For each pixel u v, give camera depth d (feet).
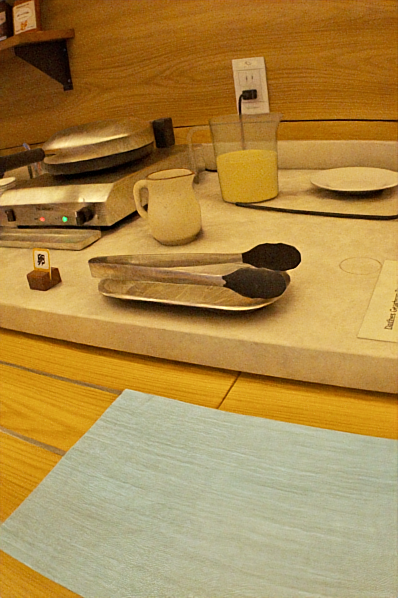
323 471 1.112
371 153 2.948
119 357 1.689
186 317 1.552
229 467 1.166
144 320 1.567
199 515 1.037
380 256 1.797
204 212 2.551
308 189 2.735
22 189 2.644
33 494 1.127
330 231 2.091
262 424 1.290
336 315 1.451
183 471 1.170
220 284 1.502
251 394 1.424
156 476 1.162
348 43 2.714
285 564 0.890
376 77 2.750
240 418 1.326
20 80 3.850
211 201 2.727
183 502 1.078
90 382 1.569
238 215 2.436
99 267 1.735
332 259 1.822
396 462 1.095
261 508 1.033
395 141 2.872
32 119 3.997
